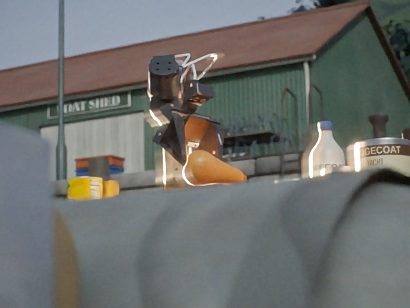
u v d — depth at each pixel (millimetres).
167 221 544
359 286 464
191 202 563
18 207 397
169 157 2563
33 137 410
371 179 604
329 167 2203
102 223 566
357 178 531
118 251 530
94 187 2256
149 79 2123
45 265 408
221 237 509
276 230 496
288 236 488
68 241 505
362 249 483
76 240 555
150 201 584
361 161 2038
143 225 548
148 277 503
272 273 470
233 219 523
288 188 542
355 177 534
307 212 503
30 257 400
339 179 537
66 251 503
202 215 538
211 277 485
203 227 525
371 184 560
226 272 485
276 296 459
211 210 540
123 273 513
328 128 2412
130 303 494
